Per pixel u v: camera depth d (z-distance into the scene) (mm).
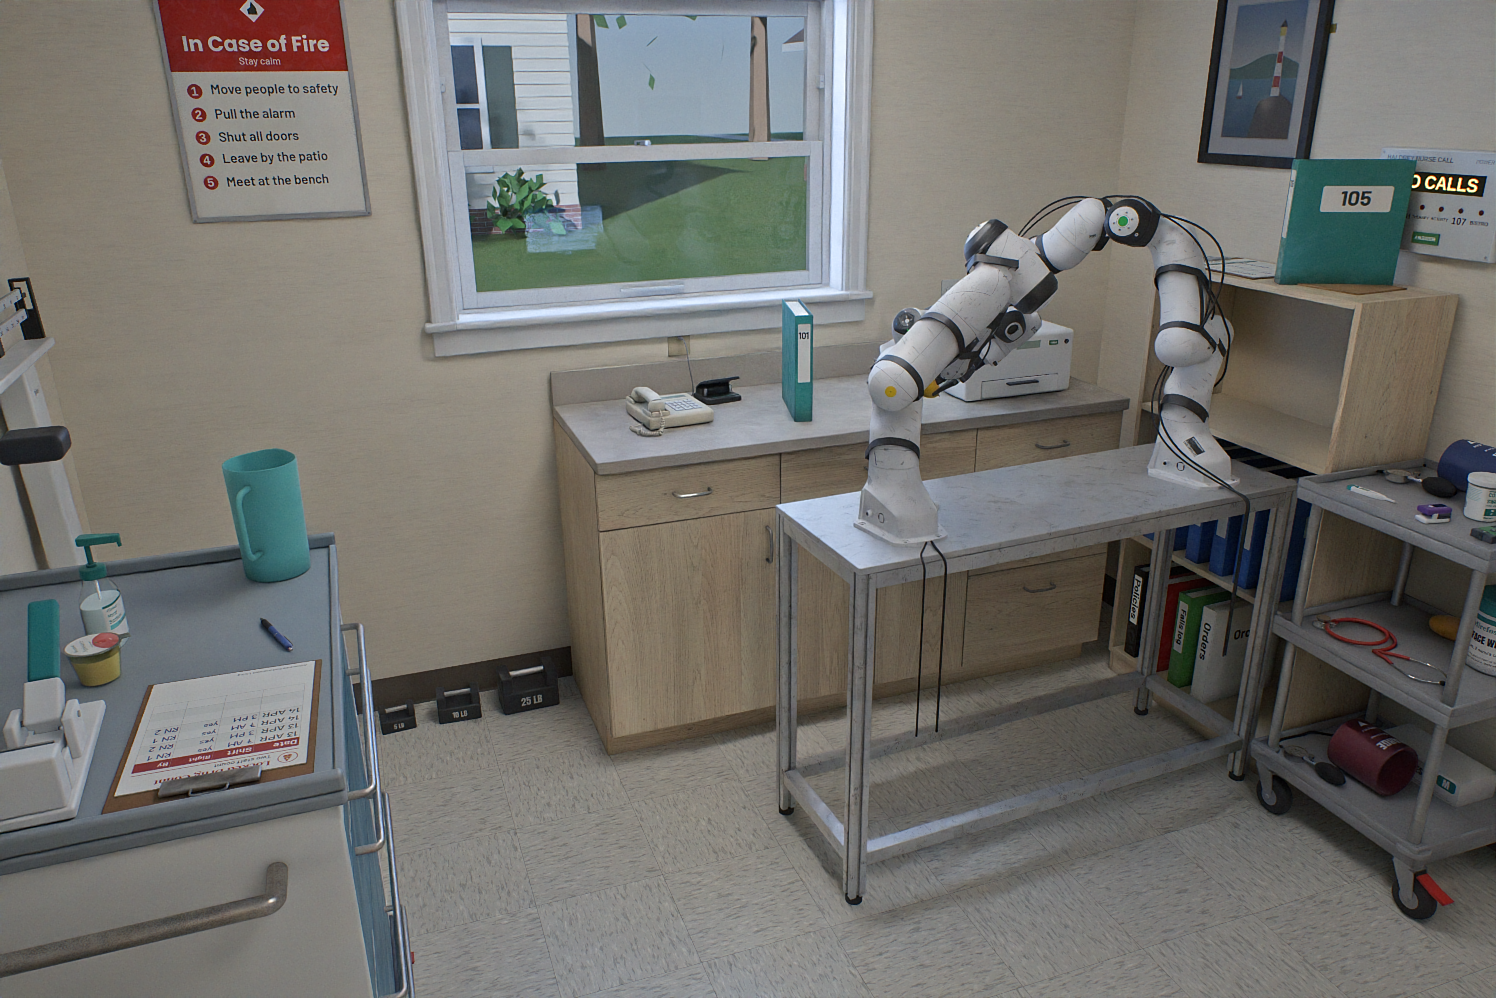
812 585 3073
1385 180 2594
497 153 3052
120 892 1244
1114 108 3561
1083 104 3517
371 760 1510
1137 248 3612
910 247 3472
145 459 2904
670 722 3060
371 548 3193
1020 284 2249
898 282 3498
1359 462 2638
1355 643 2566
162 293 2789
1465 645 2258
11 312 2495
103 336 2775
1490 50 2445
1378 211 2620
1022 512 2506
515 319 3086
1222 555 3012
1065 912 2499
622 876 2631
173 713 1447
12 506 2315
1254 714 2893
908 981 2310
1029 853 2693
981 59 3346
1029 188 3550
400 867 2672
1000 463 3158
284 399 2975
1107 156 3611
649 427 2944
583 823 2825
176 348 2842
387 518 3180
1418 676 2444
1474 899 2523
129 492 2917
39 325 2496
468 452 3198
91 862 1221
